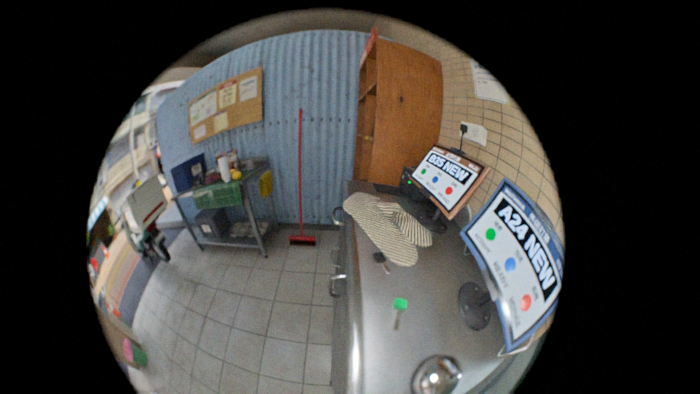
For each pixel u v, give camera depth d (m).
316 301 1.106
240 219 1.597
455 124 0.287
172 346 0.580
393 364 0.148
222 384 0.530
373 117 0.620
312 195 1.481
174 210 2.013
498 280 0.111
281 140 1.072
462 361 0.118
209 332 0.810
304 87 0.716
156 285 0.967
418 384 0.105
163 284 1.009
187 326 0.782
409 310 0.208
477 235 0.172
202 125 0.774
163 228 1.869
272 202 1.431
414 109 0.364
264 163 1.140
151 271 1.088
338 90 0.730
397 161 0.563
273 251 1.472
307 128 0.996
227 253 1.431
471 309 0.179
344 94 0.752
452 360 0.103
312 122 0.965
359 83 0.598
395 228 0.357
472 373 0.089
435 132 0.413
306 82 0.672
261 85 0.623
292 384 0.645
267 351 0.799
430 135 0.433
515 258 0.084
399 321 0.194
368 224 0.364
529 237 0.056
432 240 0.336
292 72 0.584
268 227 1.478
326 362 0.773
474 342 0.134
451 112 0.271
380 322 0.198
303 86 0.707
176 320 0.780
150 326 0.583
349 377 0.144
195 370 0.527
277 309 1.041
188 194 0.851
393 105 0.376
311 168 1.276
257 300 1.081
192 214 1.648
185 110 0.569
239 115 0.807
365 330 0.191
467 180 0.202
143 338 0.417
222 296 1.065
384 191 0.515
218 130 0.869
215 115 0.740
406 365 0.143
